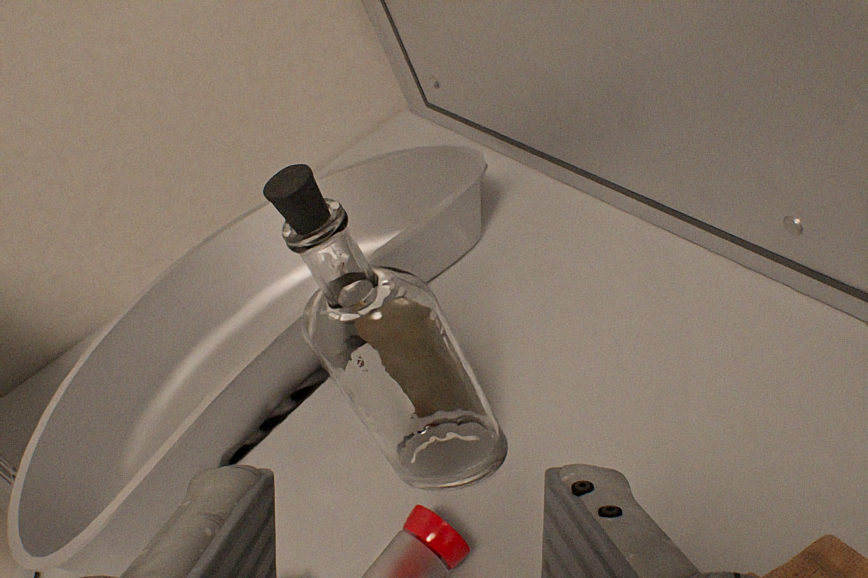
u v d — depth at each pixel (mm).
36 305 462
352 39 501
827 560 239
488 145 465
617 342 338
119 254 476
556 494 142
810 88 253
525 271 387
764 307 324
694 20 274
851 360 294
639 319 342
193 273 420
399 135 514
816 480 268
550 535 144
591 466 146
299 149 511
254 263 432
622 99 335
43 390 458
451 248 398
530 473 308
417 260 387
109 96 440
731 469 281
